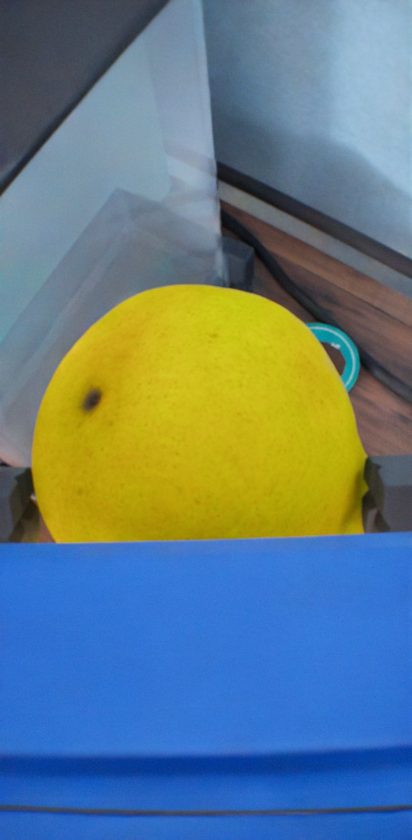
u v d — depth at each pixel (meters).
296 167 0.418
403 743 0.054
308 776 0.054
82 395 0.122
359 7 0.284
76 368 0.127
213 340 0.112
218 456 0.106
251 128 0.409
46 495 0.122
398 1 0.270
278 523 0.111
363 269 0.477
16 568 0.081
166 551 0.084
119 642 0.067
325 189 0.421
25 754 0.054
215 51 0.364
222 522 0.108
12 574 0.079
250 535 0.110
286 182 0.439
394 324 0.396
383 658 0.064
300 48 0.327
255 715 0.058
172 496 0.106
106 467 0.111
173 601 0.074
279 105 0.375
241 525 0.109
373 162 0.372
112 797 0.052
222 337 0.113
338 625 0.069
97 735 0.056
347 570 0.079
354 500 0.137
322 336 0.357
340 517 0.127
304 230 0.478
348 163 0.386
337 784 0.053
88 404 0.120
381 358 0.390
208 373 0.109
